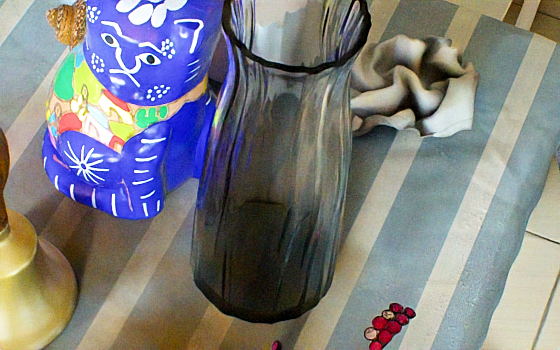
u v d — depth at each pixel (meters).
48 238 0.803
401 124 0.847
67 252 0.799
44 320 0.758
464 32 0.927
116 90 0.750
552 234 1.953
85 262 0.796
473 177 0.857
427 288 0.807
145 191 0.793
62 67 0.800
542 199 1.987
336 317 0.790
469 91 0.847
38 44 0.887
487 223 0.838
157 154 0.769
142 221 0.816
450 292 0.807
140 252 0.803
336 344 0.780
